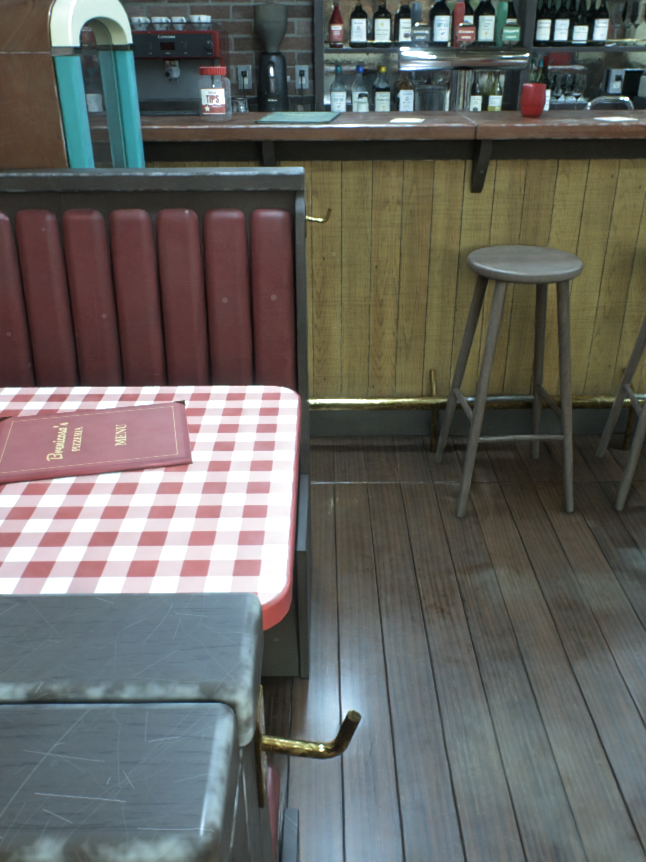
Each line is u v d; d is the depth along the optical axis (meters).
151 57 3.789
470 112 2.634
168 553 0.999
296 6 4.123
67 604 0.403
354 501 2.514
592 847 1.444
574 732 1.681
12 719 0.336
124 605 0.402
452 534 2.346
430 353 2.782
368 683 1.811
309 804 1.527
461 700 1.763
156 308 1.792
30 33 1.641
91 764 0.315
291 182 1.668
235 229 1.724
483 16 4.030
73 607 0.401
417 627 1.980
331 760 1.620
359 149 2.460
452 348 2.774
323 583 2.140
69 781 0.308
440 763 1.612
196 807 0.297
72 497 1.121
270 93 4.072
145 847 0.284
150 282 1.766
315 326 2.733
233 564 0.978
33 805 0.298
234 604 0.402
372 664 1.865
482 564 2.213
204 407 1.389
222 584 0.942
